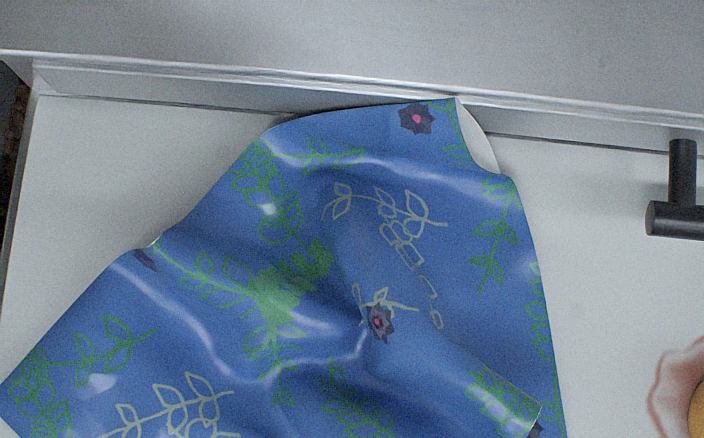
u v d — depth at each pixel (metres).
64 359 0.569
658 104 0.536
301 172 0.610
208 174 0.615
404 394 0.562
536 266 0.595
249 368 0.575
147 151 0.618
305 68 0.542
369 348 0.576
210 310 0.567
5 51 0.548
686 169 0.559
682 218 0.551
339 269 0.583
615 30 0.539
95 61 0.549
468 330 0.587
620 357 0.589
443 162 0.574
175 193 0.612
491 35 0.540
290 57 0.542
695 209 0.554
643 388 0.585
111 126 0.622
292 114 0.636
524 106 0.548
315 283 0.587
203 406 0.566
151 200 0.612
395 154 0.584
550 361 0.585
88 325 0.570
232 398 0.580
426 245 0.596
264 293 0.554
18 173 0.629
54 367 0.571
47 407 0.568
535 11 0.540
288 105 0.587
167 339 0.579
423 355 0.522
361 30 0.542
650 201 0.563
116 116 0.623
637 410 0.582
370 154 0.609
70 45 0.546
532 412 0.508
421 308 0.532
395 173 0.610
